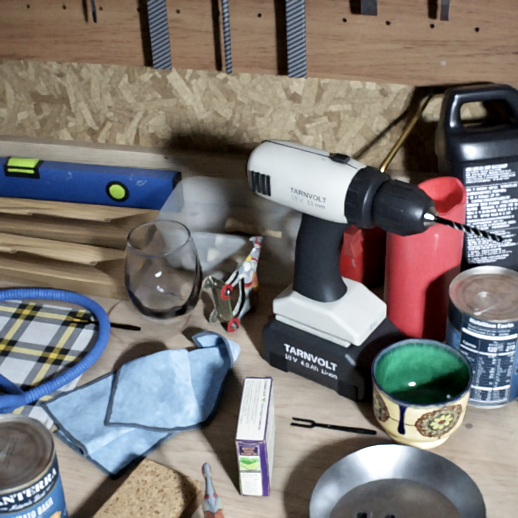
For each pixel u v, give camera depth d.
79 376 1.008
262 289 1.127
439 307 1.002
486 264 1.049
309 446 0.916
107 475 0.894
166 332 1.069
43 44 1.203
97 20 1.164
